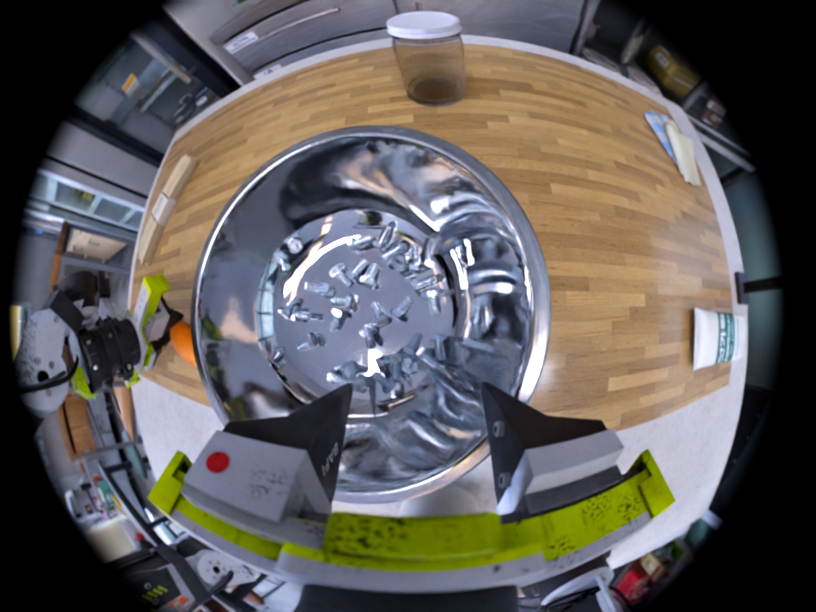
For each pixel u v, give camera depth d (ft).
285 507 0.170
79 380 0.275
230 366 0.687
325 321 0.852
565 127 0.729
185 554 0.360
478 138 0.796
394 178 0.675
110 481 1.612
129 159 1.696
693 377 0.538
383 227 0.816
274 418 0.297
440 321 0.780
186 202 1.080
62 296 0.231
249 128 1.025
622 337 0.663
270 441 0.250
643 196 0.649
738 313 0.421
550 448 0.214
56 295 0.206
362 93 0.903
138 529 1.310
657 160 0.612
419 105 0.847
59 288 0.236
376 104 0.883
